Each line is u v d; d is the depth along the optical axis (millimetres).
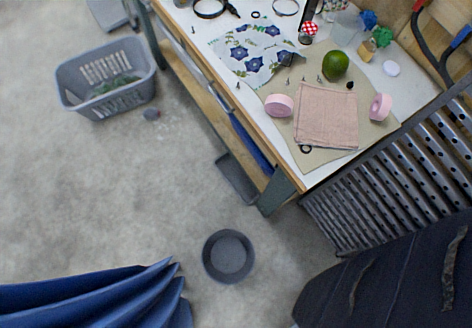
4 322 223
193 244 1378
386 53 739
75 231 1390
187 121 1618
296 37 751
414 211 772
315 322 926
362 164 880
